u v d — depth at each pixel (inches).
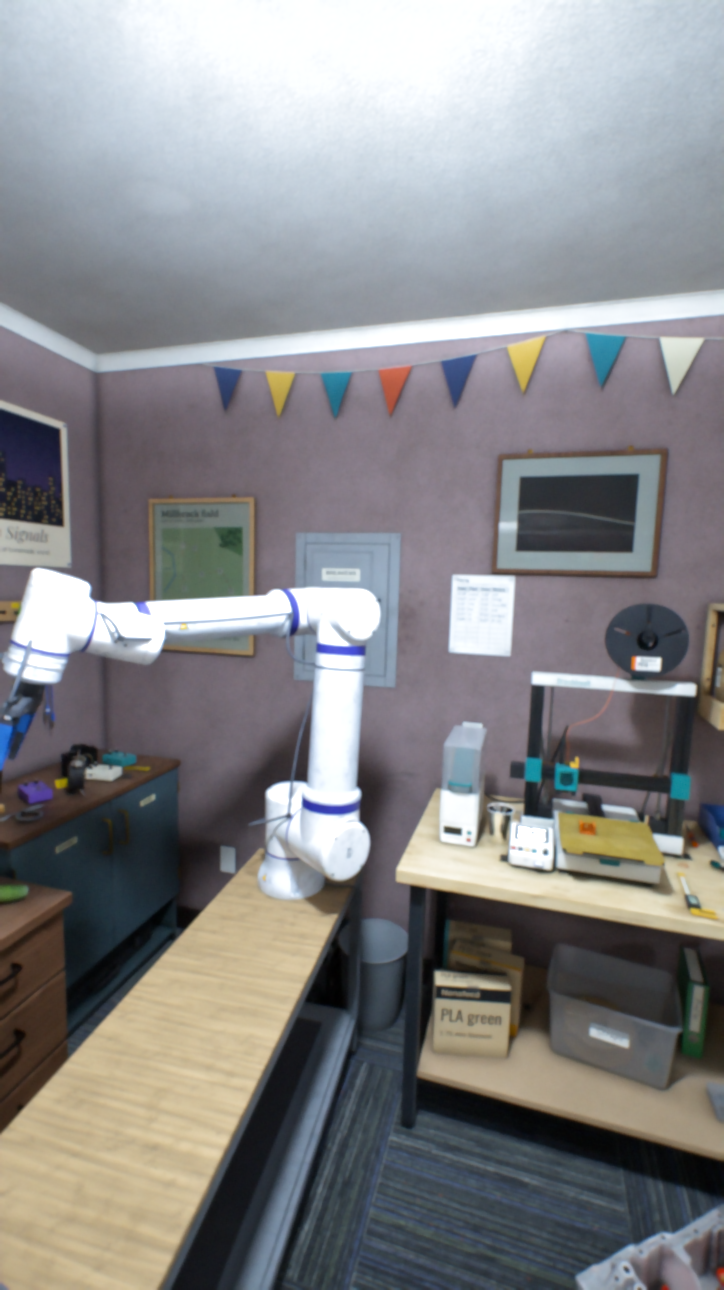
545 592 77.13
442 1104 67.50
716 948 75.75
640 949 78.55
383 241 58.77
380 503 82.29
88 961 76.10
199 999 47.65
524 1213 55.97
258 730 91.92
